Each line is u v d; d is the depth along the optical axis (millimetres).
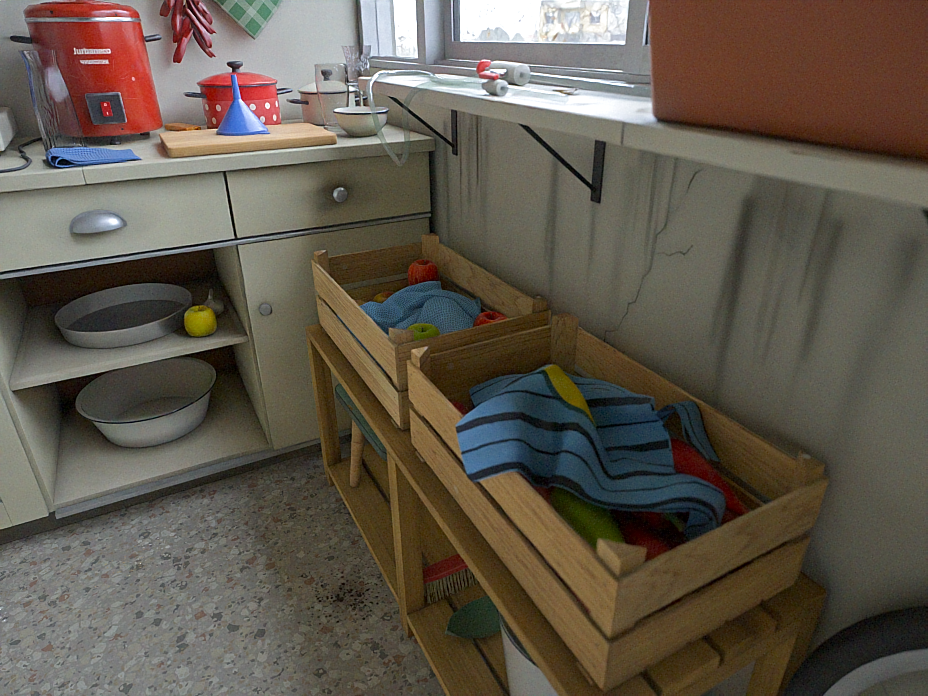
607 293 1079
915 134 439
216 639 1247
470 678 1093
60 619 1292
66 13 1304
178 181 1302
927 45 416
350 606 1316
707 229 856
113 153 1296
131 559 1439
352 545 1473
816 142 506
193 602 1329
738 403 875
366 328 1131
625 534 728
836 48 468
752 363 839
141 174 1244
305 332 1575
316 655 1213
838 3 456
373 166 1489
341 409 1717
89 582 1379
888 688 764
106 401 1776
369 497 1521
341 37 1831
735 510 750
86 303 1662
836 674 730
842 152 481
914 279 636
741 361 854
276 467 1740
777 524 689
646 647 656
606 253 1058
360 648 1226
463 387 1114
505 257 1364
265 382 1577
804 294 748
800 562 762
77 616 1299
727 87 562
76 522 1549
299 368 1607
